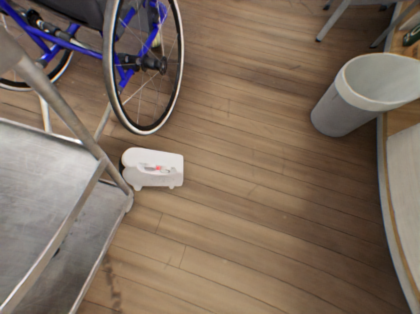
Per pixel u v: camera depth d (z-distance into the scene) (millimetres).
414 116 1157
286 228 988
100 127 972
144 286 864
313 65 1433
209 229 965
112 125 1158
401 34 1386
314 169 1121
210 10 1608
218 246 939
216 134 1174
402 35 1383
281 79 1369
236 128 1198
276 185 1071
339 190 1081
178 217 979
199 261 910
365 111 987
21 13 978
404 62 1041
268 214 1009
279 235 974
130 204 936
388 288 932
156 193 1018
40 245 482
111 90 725
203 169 1083
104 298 845
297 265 929
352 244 981
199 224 972
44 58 977
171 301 850
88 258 759
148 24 1070
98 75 1293
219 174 1077
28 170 547
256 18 1600
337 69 1426
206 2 1641
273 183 1075
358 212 1042
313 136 1205
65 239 780
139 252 912
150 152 853
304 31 1564
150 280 873
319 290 900
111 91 727
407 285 926
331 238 984
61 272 742
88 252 767
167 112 1169
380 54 1048
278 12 1636
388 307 909
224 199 1026
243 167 1101
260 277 901
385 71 1082
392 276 953
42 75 326
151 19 1072
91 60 1337
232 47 1464
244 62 1413
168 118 1199
